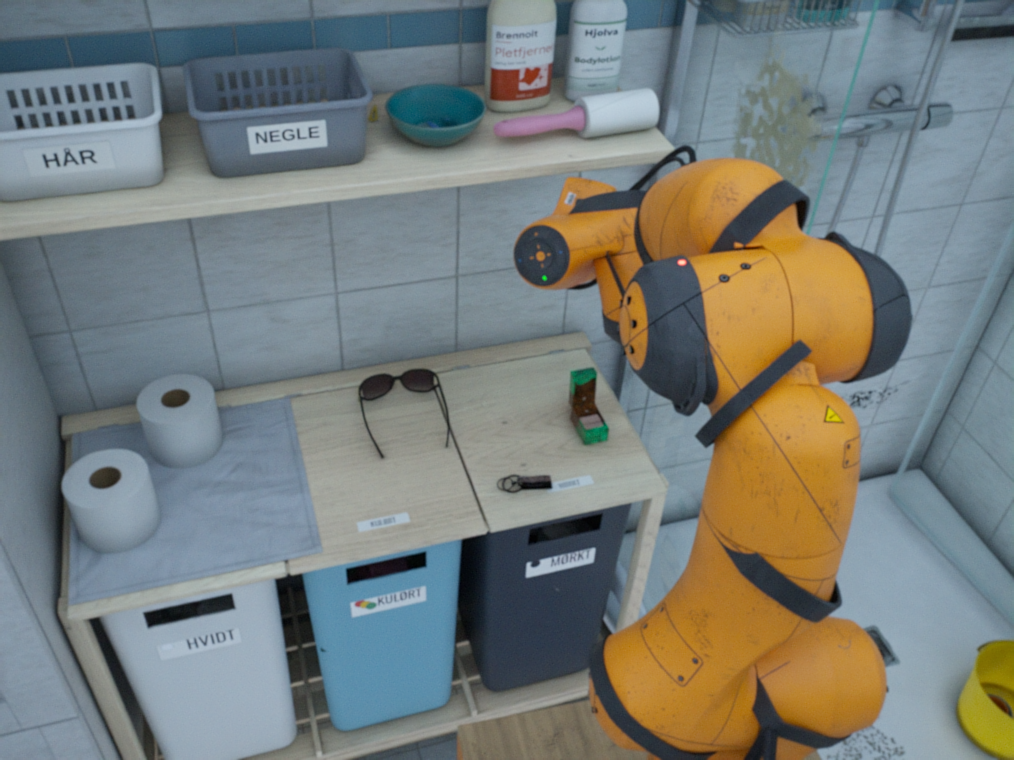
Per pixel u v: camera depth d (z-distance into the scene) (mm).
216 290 1484
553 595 1668
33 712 1296
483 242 1578
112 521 1305
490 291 1649
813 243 745
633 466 1520
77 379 1514
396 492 1457
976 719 1837
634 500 1476
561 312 1730
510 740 1146
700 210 762
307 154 1168
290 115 1125
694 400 701
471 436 1554
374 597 1514
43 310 1418
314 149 1166
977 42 1616
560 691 1860
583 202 1105
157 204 1111
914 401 2247
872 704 809
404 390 1629
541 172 1232
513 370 1681
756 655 746
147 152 1105
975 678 1818
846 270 715
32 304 1407
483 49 1360
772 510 680
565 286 1109
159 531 1380
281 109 1111
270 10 1238
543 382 1661
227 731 1646
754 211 747
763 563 699
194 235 1413
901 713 1915
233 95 1236
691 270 703
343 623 1536
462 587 1866
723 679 759
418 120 1283
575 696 1881
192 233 1412
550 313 1724
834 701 797
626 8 1294
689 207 771
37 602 1216
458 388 1639
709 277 701
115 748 1537
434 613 1595
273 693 1610
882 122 1561
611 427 1585
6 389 1248
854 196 1762
